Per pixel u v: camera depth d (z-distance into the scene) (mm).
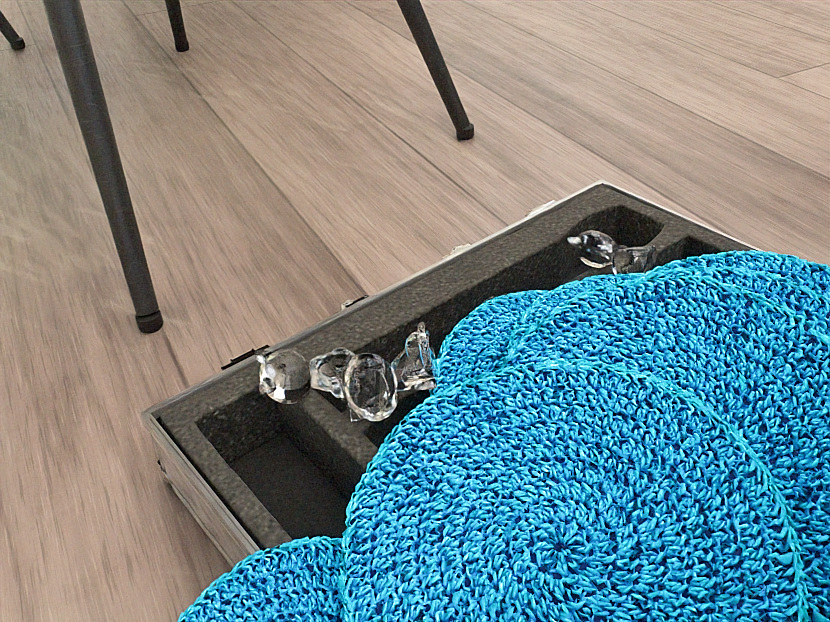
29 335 596
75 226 722
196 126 888
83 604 413
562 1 1205
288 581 342
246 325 596
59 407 532
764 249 652
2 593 420
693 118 858
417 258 660
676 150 799
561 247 583
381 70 1004
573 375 352
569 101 906
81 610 410
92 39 1141
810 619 298
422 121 877
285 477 464
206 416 444
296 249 678
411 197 742
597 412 341
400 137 846
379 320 505
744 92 908
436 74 796
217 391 458
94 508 463
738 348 359
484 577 302
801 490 320
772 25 1086
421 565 310
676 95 909
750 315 364
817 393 341
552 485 322
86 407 531
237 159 818
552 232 581
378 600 303
